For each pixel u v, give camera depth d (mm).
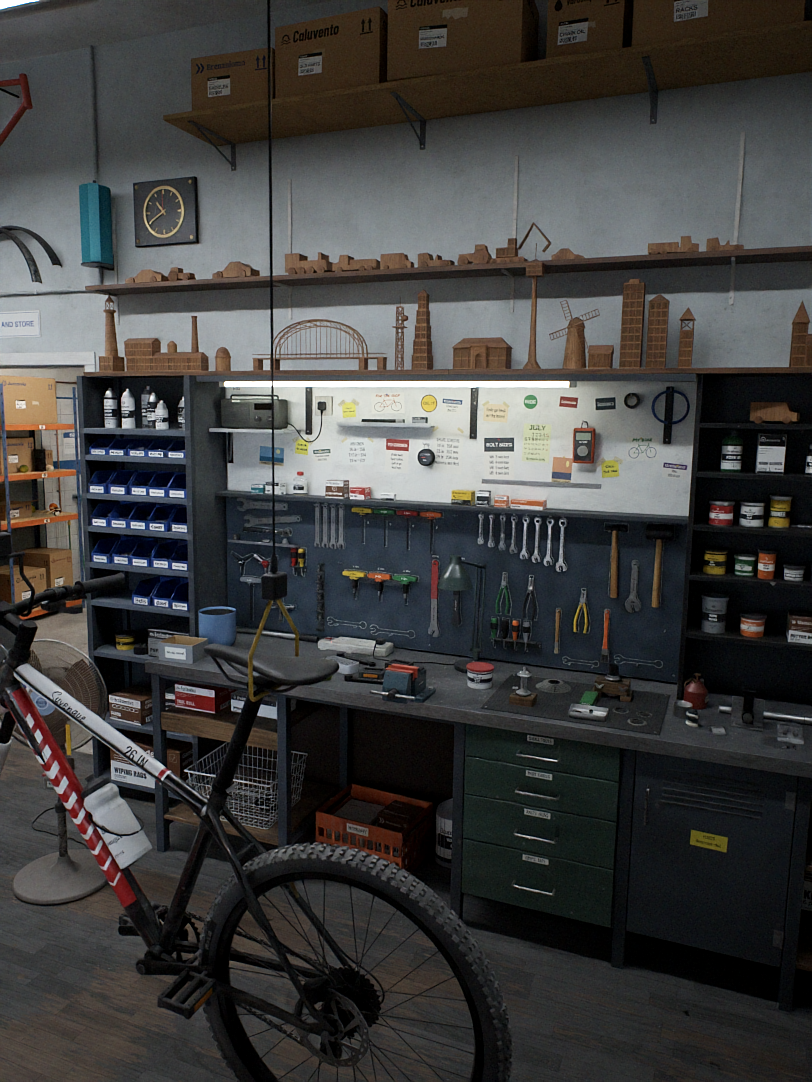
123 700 3918
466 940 1476
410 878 1518
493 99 3039
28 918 3028
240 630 3800
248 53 3162
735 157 2873
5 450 6824
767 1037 2499
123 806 1757
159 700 3394
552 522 3241
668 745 2608
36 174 4011
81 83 3845
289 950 1553
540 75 2819
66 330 4068
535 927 3020
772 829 2551
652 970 2794
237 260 3660
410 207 3333
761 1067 2383
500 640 3397
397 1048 2434
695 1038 2490
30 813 3814
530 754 2802
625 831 2726
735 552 3036
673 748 2603
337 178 3433
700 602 3105
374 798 3630
